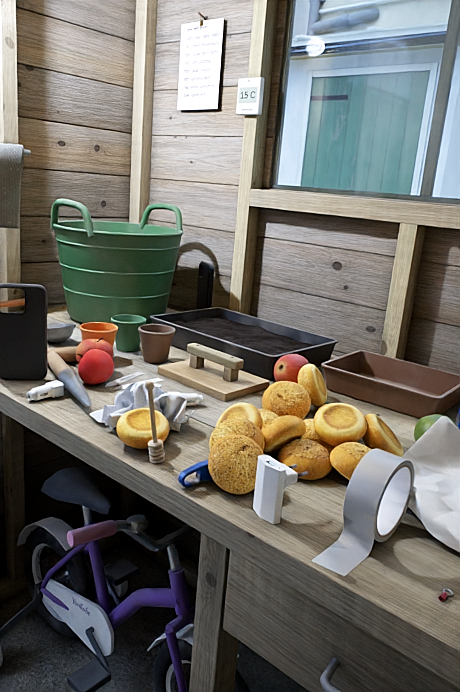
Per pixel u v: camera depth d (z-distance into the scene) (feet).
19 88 4.637
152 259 4.471
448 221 3.692
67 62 4.886
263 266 4.905
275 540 2.025
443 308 3.949
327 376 3.560
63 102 4.945
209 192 5.175
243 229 4.797
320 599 1.895
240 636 2.223
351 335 4.450
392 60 12.677
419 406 3.219
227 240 5.123
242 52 4.709
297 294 4.721
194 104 5.070
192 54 5.000
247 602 2.169
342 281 4.429
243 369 3.802
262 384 3.491
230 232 5.098
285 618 2.053
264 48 4.420
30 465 5.584
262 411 2.875
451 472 2.604
